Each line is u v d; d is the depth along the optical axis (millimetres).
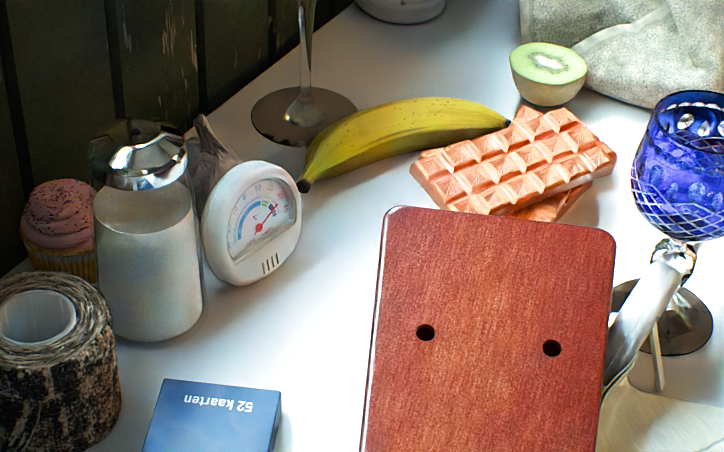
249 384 700
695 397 706
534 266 668
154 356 713
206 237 727
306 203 830
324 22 1081
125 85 856
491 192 779
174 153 652
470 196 778
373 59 975
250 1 960
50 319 658
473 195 779
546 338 646
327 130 844
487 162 796
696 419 690
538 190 790
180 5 878
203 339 726
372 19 1024
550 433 619
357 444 669
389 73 960
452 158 794
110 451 657
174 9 873
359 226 814
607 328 650
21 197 800
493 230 680
